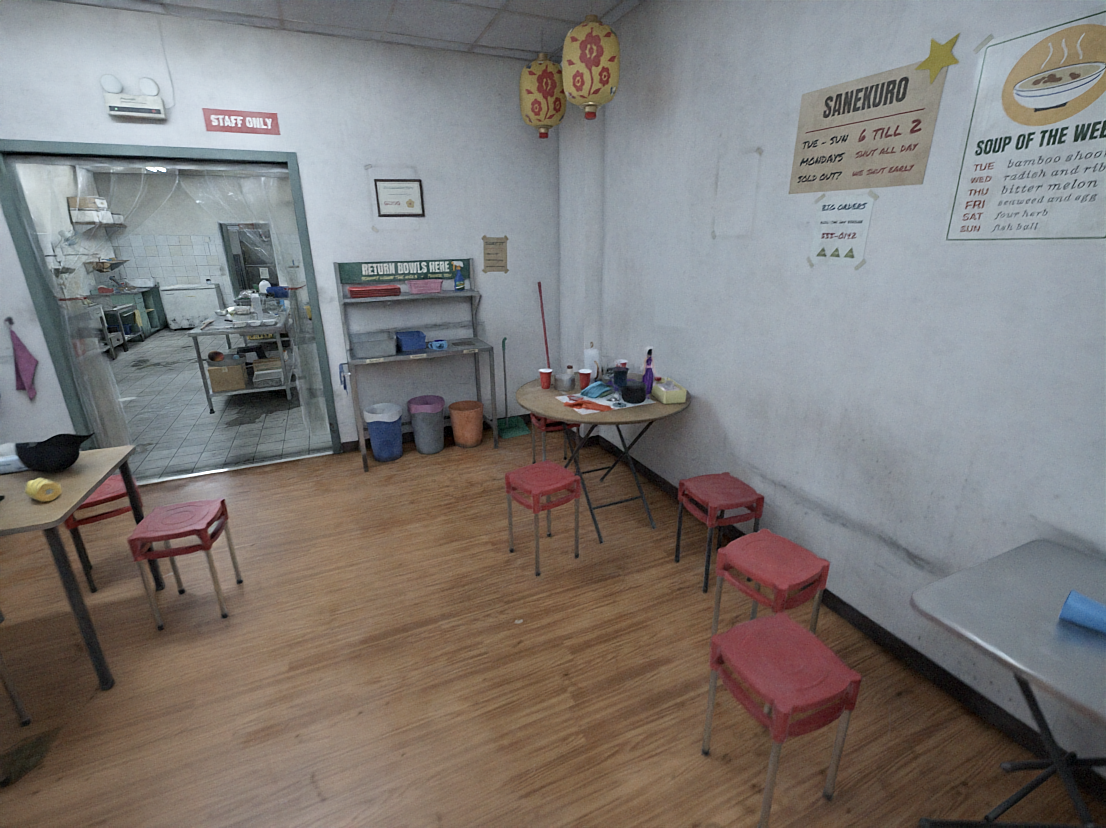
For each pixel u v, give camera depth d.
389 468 3.797
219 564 2.692
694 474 3.080
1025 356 1.530
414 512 3.176
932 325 1.754
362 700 1.881
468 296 4.158
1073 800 1.134
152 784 1.600
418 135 3.682
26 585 2.549
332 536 2.932
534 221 4.203
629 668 2.002
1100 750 1.496
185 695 1.913
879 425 1.976
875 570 2.076
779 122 2.199
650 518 2.956
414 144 3.688
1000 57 1.486
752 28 2.259
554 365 4.654
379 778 1.607
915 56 1.688
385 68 3.486
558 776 1.604
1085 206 1.366
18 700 1.771
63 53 2.854
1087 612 1.156
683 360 3.026
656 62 2.879
